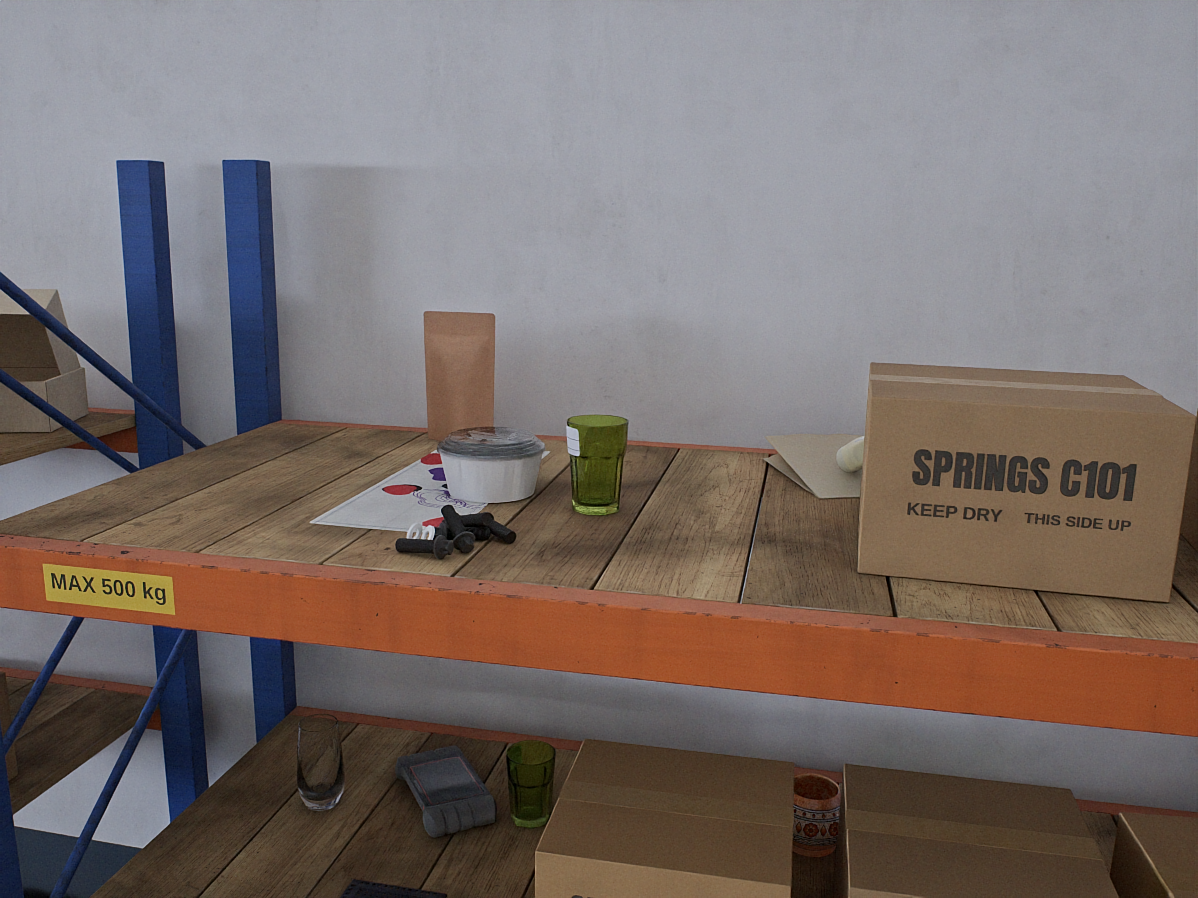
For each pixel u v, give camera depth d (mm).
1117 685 932
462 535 1163
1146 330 1651
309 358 1973
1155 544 1037
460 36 1785
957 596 1058
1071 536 1056
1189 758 1778
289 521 1280
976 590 1077
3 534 1206
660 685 1961
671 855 1268
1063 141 1619
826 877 1547
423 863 1565
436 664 2054
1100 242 1638
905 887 1211
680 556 1172
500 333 1882
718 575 1110
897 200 1690
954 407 1060
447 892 1497
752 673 1004
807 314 1759
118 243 2008
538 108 1782
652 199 1774
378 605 1076
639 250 1797
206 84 1901
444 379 1741
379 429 1859
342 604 1084
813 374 1778
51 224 2031
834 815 1574
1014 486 1061
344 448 1699
